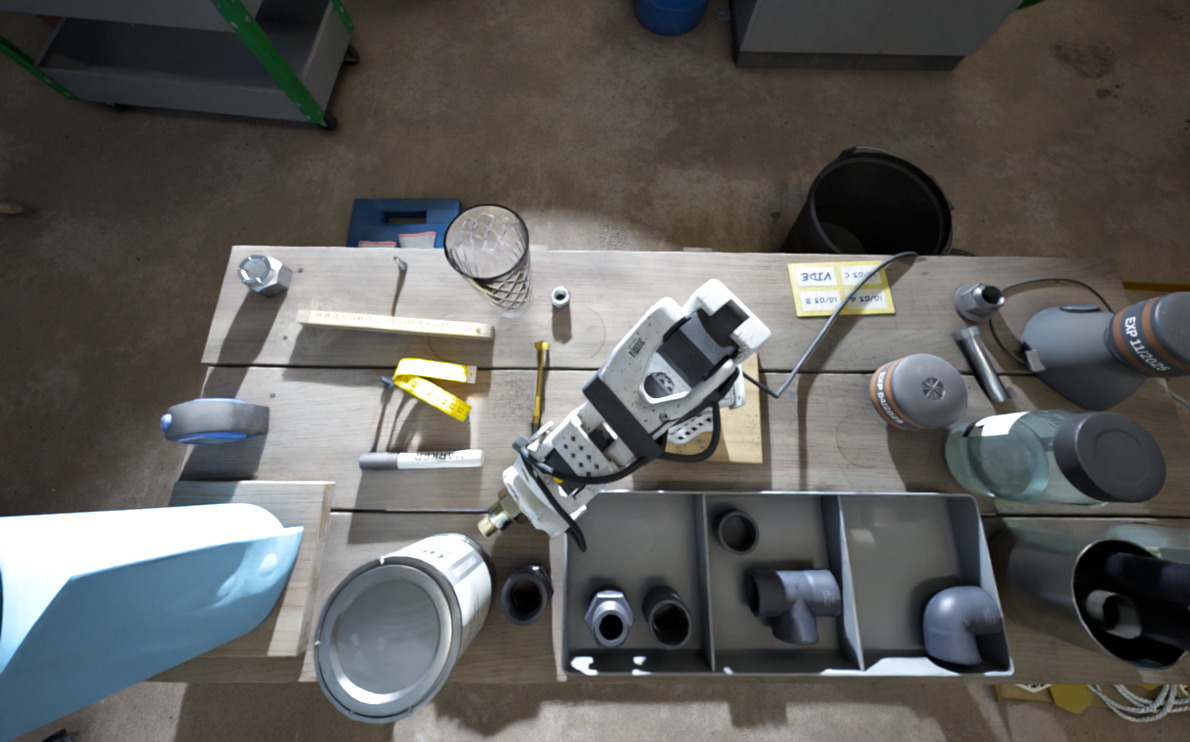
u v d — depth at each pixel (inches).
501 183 46.29
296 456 18.43
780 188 46.65
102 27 47.04
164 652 12.02
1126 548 15.10
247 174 46.13
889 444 18.95
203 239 43.89
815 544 17.66
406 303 20.46
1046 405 19.55
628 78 50.59
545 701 33.26
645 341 9.95
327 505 17.59
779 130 48.81
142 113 48.15
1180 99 50.96
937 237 35.17
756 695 33.58
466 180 46.33
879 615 16.97
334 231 44.37
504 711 33.04
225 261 43.24
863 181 38.86
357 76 50.07
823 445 18.90
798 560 17.48
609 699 33.36
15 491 36.85
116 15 35.15
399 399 19.18
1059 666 16.67
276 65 38.19
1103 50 52.95
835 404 19.41
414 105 49.03
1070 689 33.56
